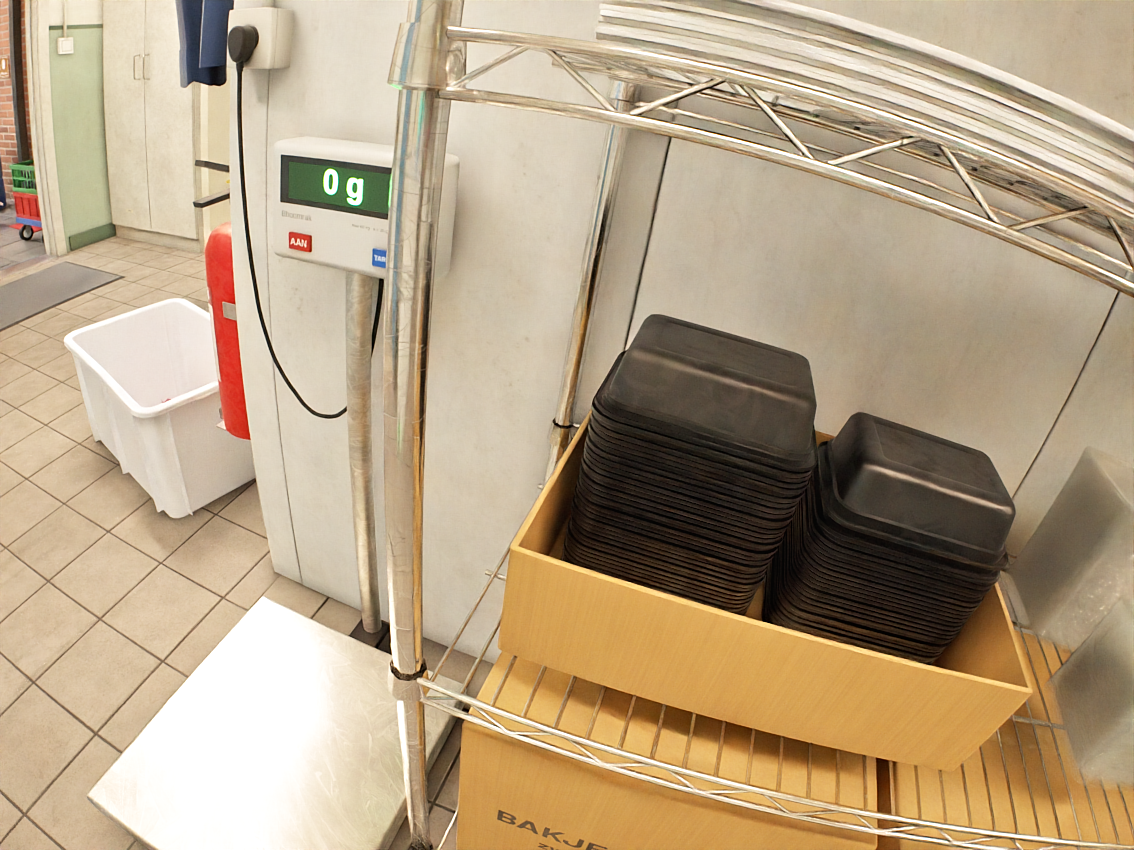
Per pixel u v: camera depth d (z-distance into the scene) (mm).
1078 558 552
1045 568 615
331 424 977
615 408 466
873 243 619
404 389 317
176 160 2589
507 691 548
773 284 677
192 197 2670
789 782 498
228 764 793
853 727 429
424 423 340
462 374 856
